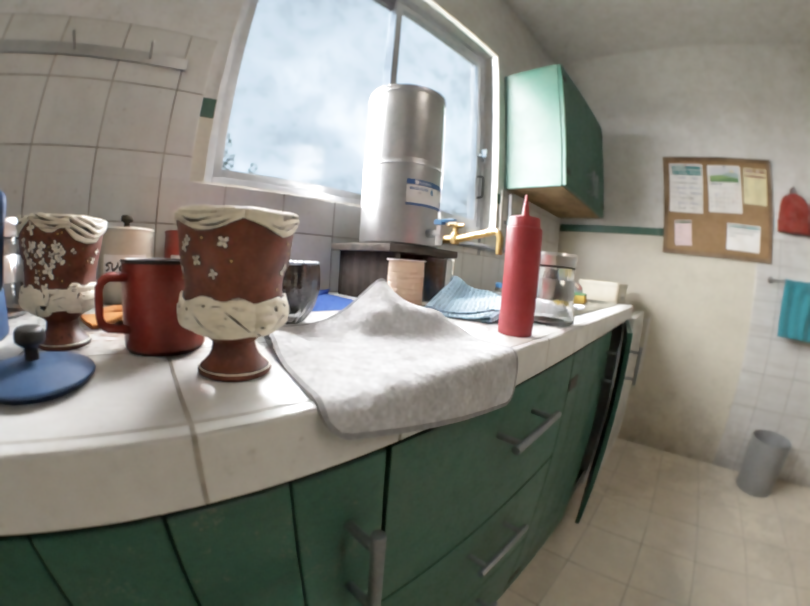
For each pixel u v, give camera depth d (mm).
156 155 532
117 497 109
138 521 124
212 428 148
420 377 256
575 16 1334
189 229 184
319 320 470
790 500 699
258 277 207
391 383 237
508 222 1477
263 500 179
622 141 1653
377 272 724
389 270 621
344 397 206
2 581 51
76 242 196
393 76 1028
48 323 196
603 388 1272
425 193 713
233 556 164
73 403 131
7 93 266
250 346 231
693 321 1408
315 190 937
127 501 112
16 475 72
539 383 471
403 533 287
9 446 75
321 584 219
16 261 250
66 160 400
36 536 78
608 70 1628
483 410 310
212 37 550
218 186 640
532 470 539
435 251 754
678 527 865
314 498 207
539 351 423
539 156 1312
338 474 220
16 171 327
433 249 748
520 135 1370
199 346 273
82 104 394
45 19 266
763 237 1059
